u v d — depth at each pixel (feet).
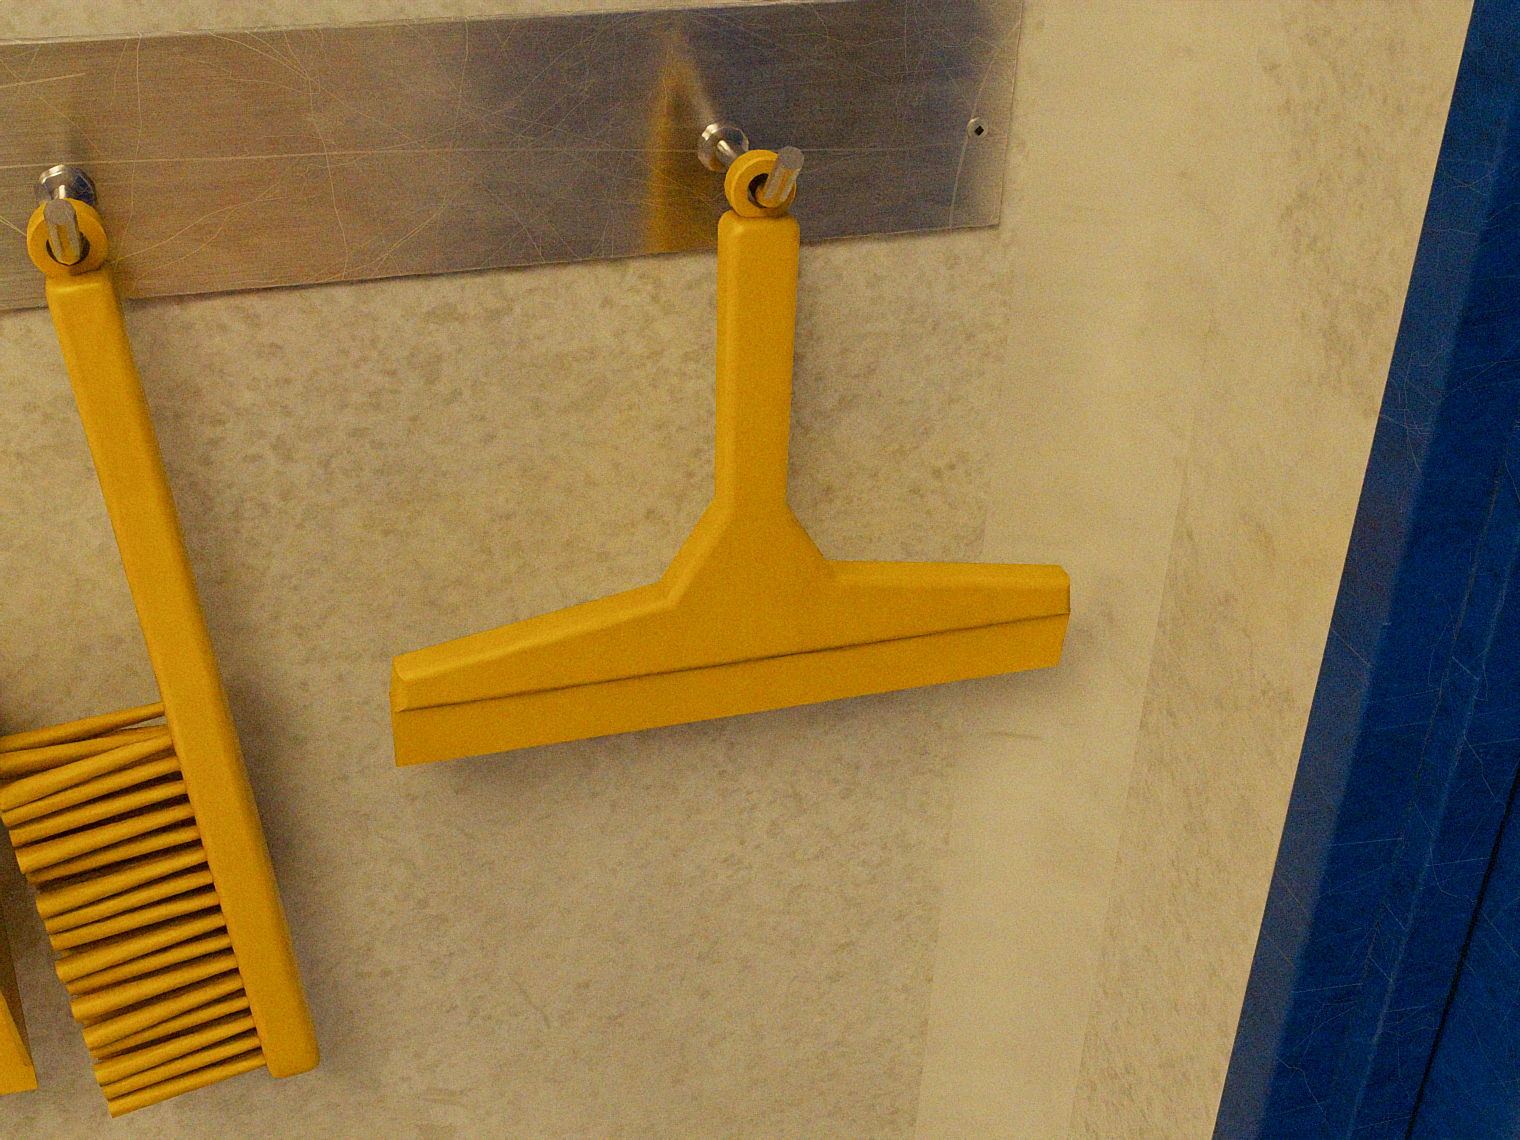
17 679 2.148
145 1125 2.537
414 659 2.107
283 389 2.067
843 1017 2.834
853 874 2.691
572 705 2.186
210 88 1.870
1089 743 2.575
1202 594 2.280
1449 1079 2.246
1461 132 1.715
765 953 2.719
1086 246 2.254
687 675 2.211
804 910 2.698
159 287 1.956
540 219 2.042
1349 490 1.967
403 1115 2.668
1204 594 2.276
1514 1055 2.124
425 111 1.945
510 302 2.094
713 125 2.044
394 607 2.247
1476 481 1.864
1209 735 2.308
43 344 1.963
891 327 2.255
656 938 2.641
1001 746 2.636
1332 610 2.026
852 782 2.602
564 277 2.098
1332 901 2.124
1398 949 2.135
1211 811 2.327
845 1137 2.974
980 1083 2.964
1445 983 2.186
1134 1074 2.625
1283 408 2.064
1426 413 1.815
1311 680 2.080
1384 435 1.882
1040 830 2.690
